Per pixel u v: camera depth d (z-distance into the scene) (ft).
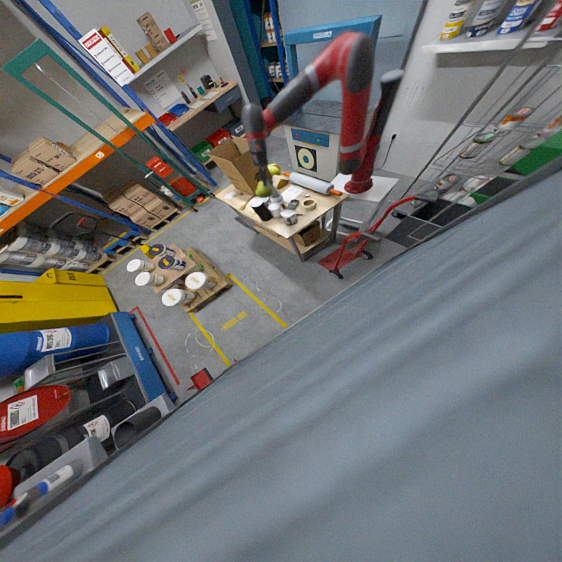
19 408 3.736
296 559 0.212
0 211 5.920
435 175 5.740
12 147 6.442
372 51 1.509
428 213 4.720
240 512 0.334
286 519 0.277
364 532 0.196
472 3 2.755
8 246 6.738
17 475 3.169
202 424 1.096
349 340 0.867
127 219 10.088
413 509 0.188
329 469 0.306
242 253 7.258
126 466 1.493
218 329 6.238
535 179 1.626
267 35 7.258
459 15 2.871
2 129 6.031
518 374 0.256
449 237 1.907
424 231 4.306
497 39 2.791
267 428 0.569
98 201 9.013
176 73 7.196
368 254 5.094
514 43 2.721
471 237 1.205
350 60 1.546
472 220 1.945
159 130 8.358
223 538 0.312
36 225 8.695
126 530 0.552
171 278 6.172
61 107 4.649
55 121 6.503
